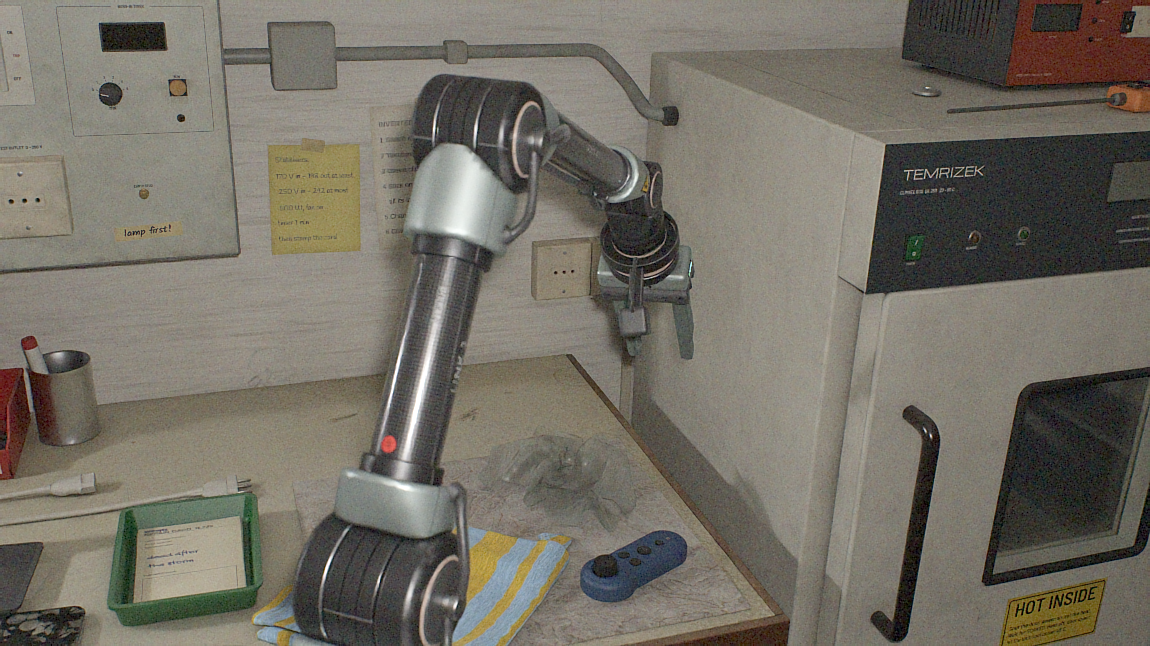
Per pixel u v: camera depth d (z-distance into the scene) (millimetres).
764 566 1356
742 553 1411
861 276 1096
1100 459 1563
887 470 1188
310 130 1471
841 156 1110
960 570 1282
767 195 1262
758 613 1117
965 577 1290
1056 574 1341
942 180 1073
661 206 935
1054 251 1153
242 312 1530
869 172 1066
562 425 1485
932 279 1113
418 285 606
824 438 1215
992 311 1155
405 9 1455
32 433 1417
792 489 1271
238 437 1425
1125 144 1132
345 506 594
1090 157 1123
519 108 606
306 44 1387
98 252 1273
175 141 1257
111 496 1283
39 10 1165
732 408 1400
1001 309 1158
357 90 1472
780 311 1258
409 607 565
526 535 1231
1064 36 1324
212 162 1279
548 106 672
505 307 1659
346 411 1503
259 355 1561
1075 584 1359
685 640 1075
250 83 1425
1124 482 1388
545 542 1179
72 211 1248
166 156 1260
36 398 1372
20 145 1206
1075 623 1386
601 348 1739
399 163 1524
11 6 1156
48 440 1388
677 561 1177
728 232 1364
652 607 1117
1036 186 1114
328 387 1570
